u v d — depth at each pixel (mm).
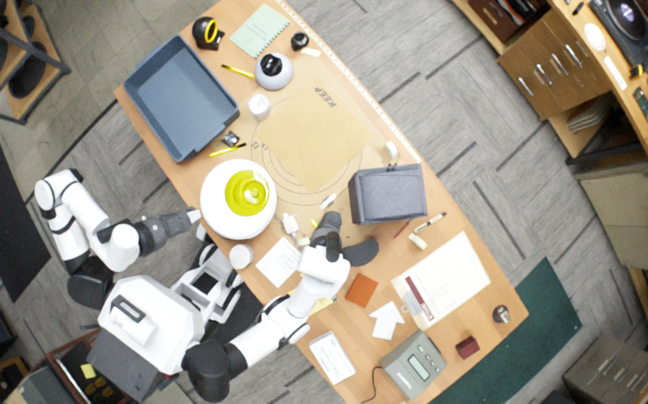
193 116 1328
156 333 849
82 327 838
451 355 1279
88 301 896
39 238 2241
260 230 1180
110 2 2256
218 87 1325
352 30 2180
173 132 1330
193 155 1305
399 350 1232
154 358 880
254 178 1169
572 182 2104
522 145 2125
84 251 901
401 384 1181
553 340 2086
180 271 2194
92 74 2247
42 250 2238
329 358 1248
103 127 2233
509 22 1808
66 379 1408
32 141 2260
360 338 1294
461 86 2147
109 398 1725
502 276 1277
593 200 1991
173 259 2197
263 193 1181
